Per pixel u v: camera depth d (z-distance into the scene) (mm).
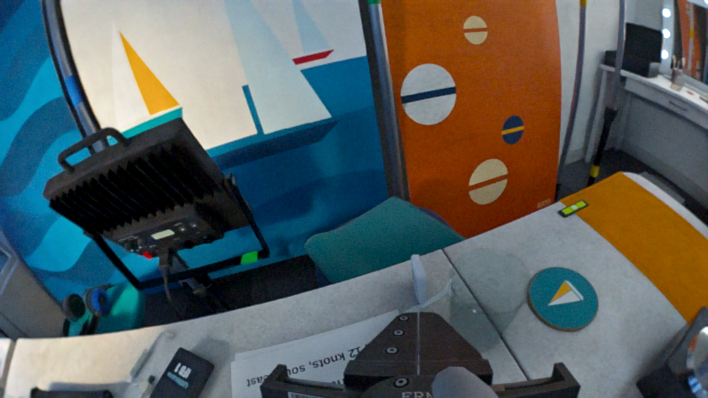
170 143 361
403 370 113
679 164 1238
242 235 1022
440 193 1188
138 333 320
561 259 325
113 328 541
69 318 517
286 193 978
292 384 113
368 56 1050
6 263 734
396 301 329
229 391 252
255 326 324
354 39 759
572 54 1263
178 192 426
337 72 801
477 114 1076
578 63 995
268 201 975
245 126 813
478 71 1001
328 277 610
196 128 769
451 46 938
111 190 364
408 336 156
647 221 328
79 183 337
